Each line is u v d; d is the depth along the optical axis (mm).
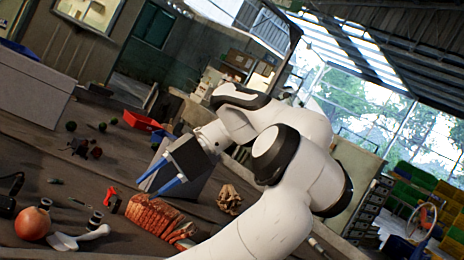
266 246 713
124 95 8476
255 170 752
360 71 16570
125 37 6441
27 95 1802
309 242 2221
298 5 7405
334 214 791
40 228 997
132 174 1858
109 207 1397
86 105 2660
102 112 2701
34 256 852
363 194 3994
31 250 866
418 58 10430
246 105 975
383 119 28916
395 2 11283
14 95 1790
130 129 2648
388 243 6752
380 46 11133
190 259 776
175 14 11966
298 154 733
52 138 1774
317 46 16415
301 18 12935
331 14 12414
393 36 11141
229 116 1110
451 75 11476
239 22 13723
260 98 963
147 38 11821
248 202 2417
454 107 13584
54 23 5680
